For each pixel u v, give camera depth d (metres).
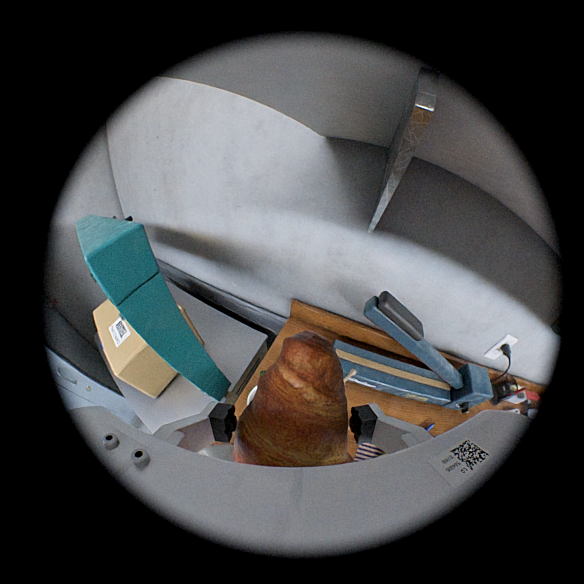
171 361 0.200
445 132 0.060
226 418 0.066
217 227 0.446
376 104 0.063
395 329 0.248
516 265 0.173
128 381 0.238
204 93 0.183
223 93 0.184
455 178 0.169
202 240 0.509
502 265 0.194
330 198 0.291
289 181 0.296
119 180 0.491
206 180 0.353
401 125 0.064
